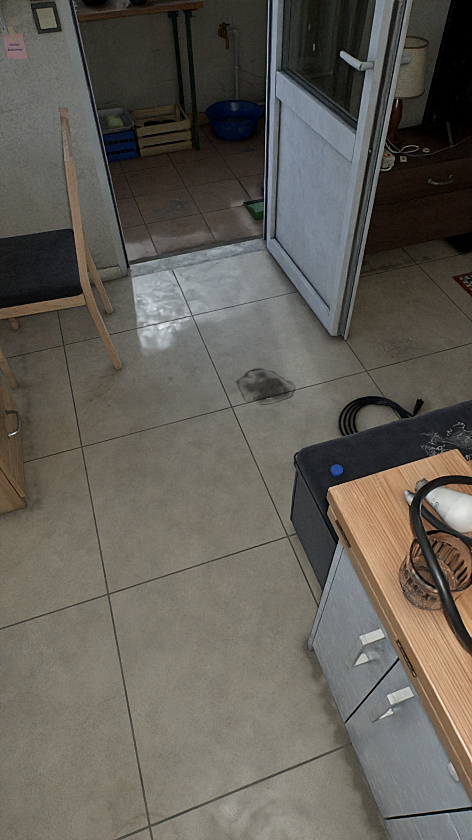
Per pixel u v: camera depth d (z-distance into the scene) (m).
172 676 1.447
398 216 2.415
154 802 1.269
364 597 0.899
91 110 2.032
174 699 1.411
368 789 1.277
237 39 3.423
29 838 1.230
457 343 2.270
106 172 2.277
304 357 2.234
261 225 2.902
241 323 2.382
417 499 0.737
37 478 1.870
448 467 0.867
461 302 2.446
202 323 2.387
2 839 1.230
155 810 1.259
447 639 0.695
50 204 2.249
